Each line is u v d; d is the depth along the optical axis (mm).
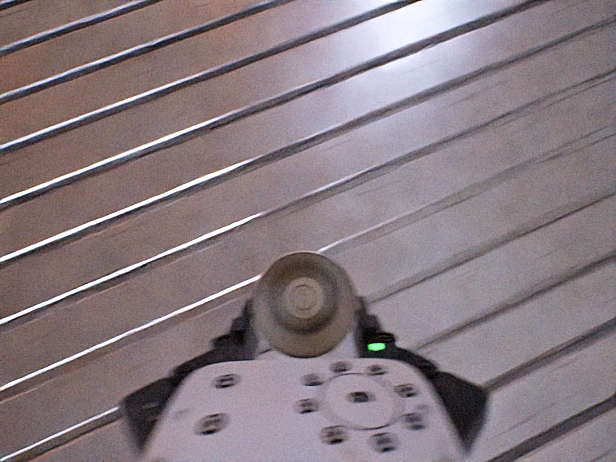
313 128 286
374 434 94
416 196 276
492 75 299
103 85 291
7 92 289
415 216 285
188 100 290
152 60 297
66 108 287
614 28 310
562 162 283
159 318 254
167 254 267
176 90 302
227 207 272
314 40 317
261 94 292
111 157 279
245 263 263
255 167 291
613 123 292
